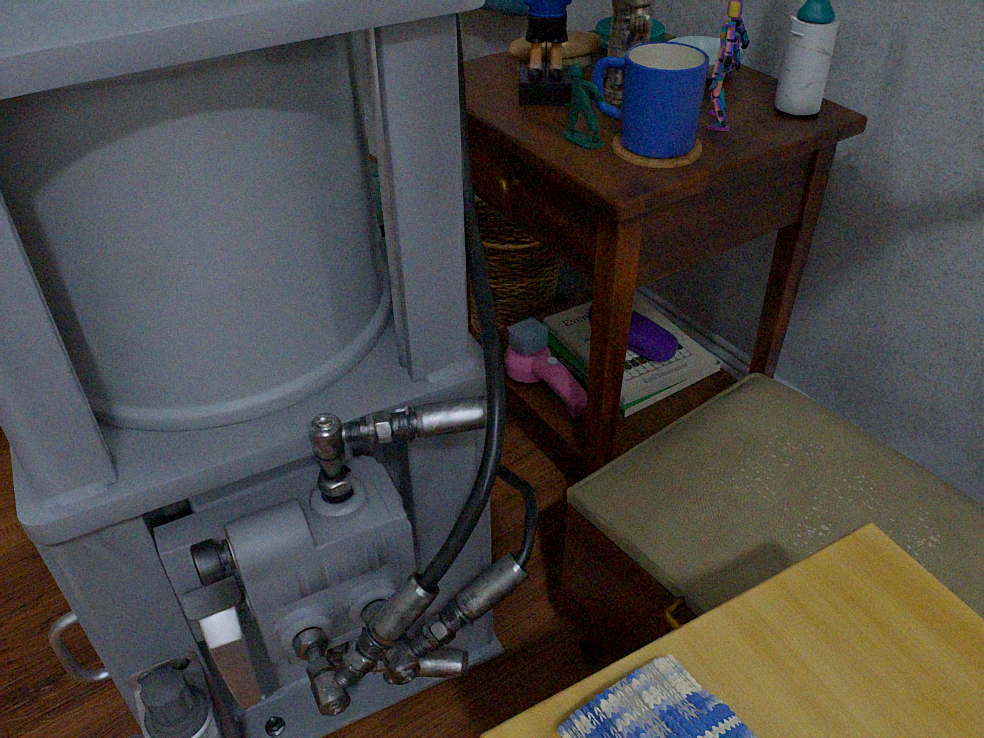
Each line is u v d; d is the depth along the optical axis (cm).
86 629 79.2
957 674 49.1
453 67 62.9
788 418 93.9
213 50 52.6
